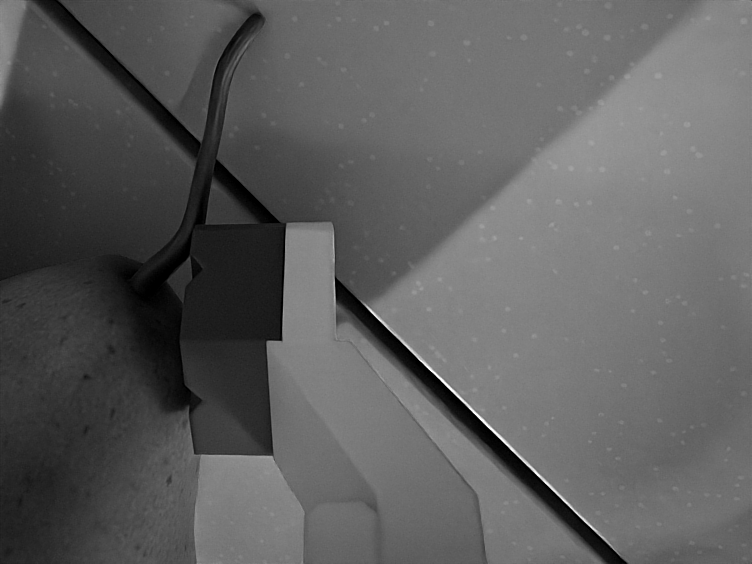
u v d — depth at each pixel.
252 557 0.151
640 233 0.117
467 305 0.126
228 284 0.106
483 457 0.134
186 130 0.131
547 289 0.123
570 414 0.129
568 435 0.130
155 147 0.129
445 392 0.135
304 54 0.119
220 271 0.108
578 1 0.110
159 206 0.132
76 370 0.108
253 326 0.102
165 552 0.112
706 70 0.109
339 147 0.123
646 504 0.131
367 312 0.134
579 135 0.115
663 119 0.112
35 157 0.134
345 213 0.126
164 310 0.118
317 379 0.096
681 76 0.110
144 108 0.128
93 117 0.129
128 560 0.107
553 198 0.118
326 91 0.120
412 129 0.120
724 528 0.129
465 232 0.123
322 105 0.121
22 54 0.129
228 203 0.129
